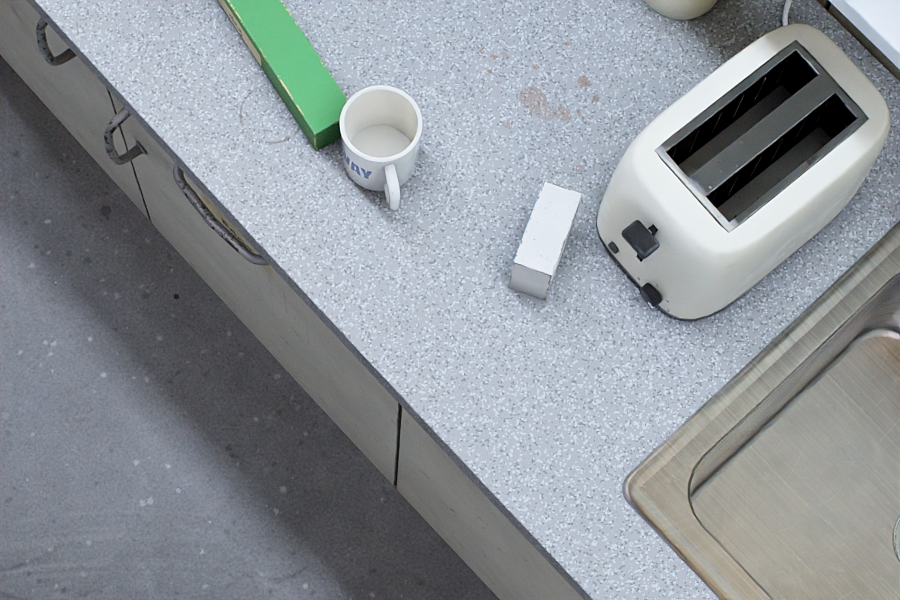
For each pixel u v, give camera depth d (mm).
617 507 1896
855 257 1981
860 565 2059
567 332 1945
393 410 2255
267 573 2771
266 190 1976
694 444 1915
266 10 1982
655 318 1953
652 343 1946
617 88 2024
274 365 2861
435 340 1938
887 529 2072
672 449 1911
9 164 2935
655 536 1889
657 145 1803
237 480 2809
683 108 1815
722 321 1955
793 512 2074
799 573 2055
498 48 2032
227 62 2016
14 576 2753
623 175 1817
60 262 2893
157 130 1991
